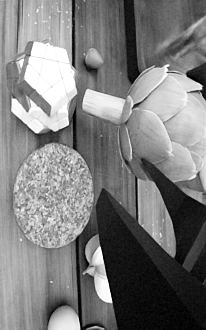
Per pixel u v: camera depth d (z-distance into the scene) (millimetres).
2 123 193
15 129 200
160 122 132
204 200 1533
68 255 230
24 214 190
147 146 141
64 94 157
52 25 226
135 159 158
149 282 52
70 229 219
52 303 216
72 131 240
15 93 156
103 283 202
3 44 194
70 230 218
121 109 170
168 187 112
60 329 183
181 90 129
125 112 154
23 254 200
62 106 166
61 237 212
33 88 142
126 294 60
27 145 207
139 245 56
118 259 65
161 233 326
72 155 223
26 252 202
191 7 177
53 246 207
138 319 54
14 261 195
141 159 148
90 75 255
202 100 142
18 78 148
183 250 75
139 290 55
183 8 186
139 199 298
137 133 146
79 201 226
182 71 247
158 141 134
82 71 248
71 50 241
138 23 259
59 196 213
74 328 190
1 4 193
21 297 197
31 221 194
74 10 246
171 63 227
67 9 238
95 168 255
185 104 126
